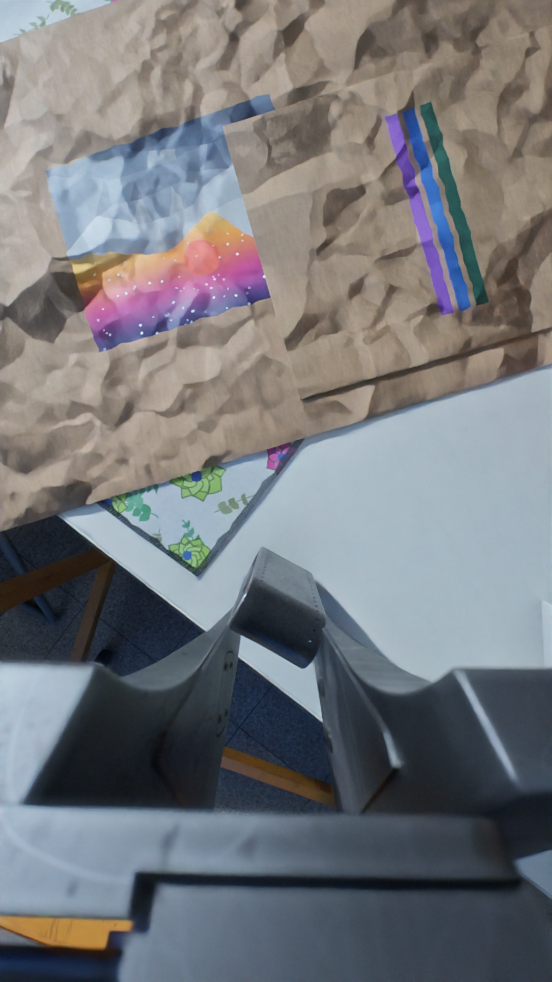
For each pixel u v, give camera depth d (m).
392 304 0.166
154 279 0.171
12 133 0.173
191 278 0.171
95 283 0.173
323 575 0.172
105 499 0.175
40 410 0.174
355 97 0.165
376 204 0.166
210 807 0.088
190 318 0.171
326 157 0.167
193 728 0.069
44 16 0.174
